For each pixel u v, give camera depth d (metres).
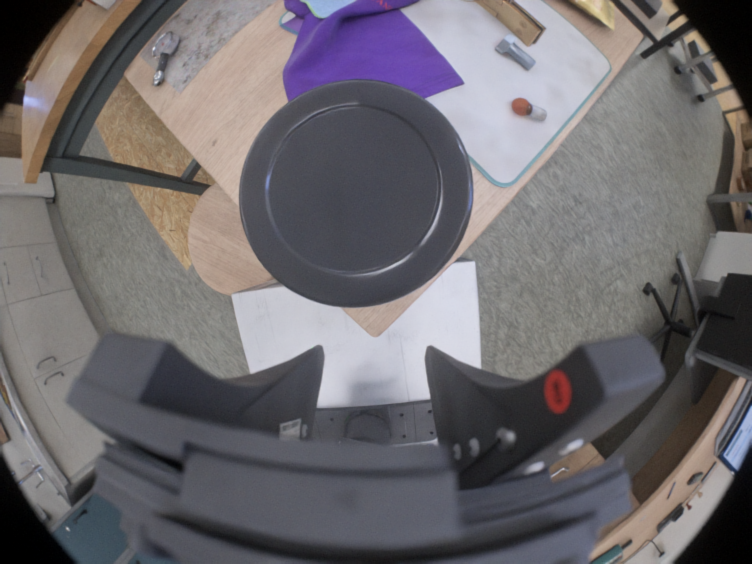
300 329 0.371
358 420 0.352
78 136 0.313
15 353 0.447
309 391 0.115
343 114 0.137
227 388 0.052
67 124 0.257
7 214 0.578
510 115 0.263
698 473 0.308
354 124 0.138
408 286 0.144
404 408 0.366
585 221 0.954
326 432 0.381
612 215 0.935
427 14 0.247
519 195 0.967
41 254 0.846
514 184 0.278
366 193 0.143
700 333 0.542
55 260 0.955
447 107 0.268
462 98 0.265
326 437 0.383
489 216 0.286
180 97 0.286
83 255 1.166
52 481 0.399
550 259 0.991
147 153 1.042
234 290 0.625
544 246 0.986
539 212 0.969
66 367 0.734
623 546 0.367
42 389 0.528
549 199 0.957
